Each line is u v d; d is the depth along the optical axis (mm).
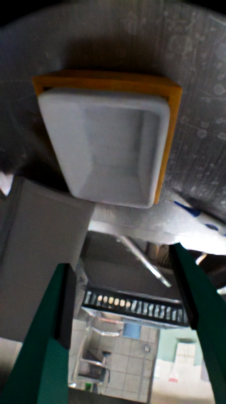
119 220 358
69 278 85
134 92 126
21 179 285
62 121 152
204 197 262
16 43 134
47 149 236
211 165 213
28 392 51
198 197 264
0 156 261
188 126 179
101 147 191
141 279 960
